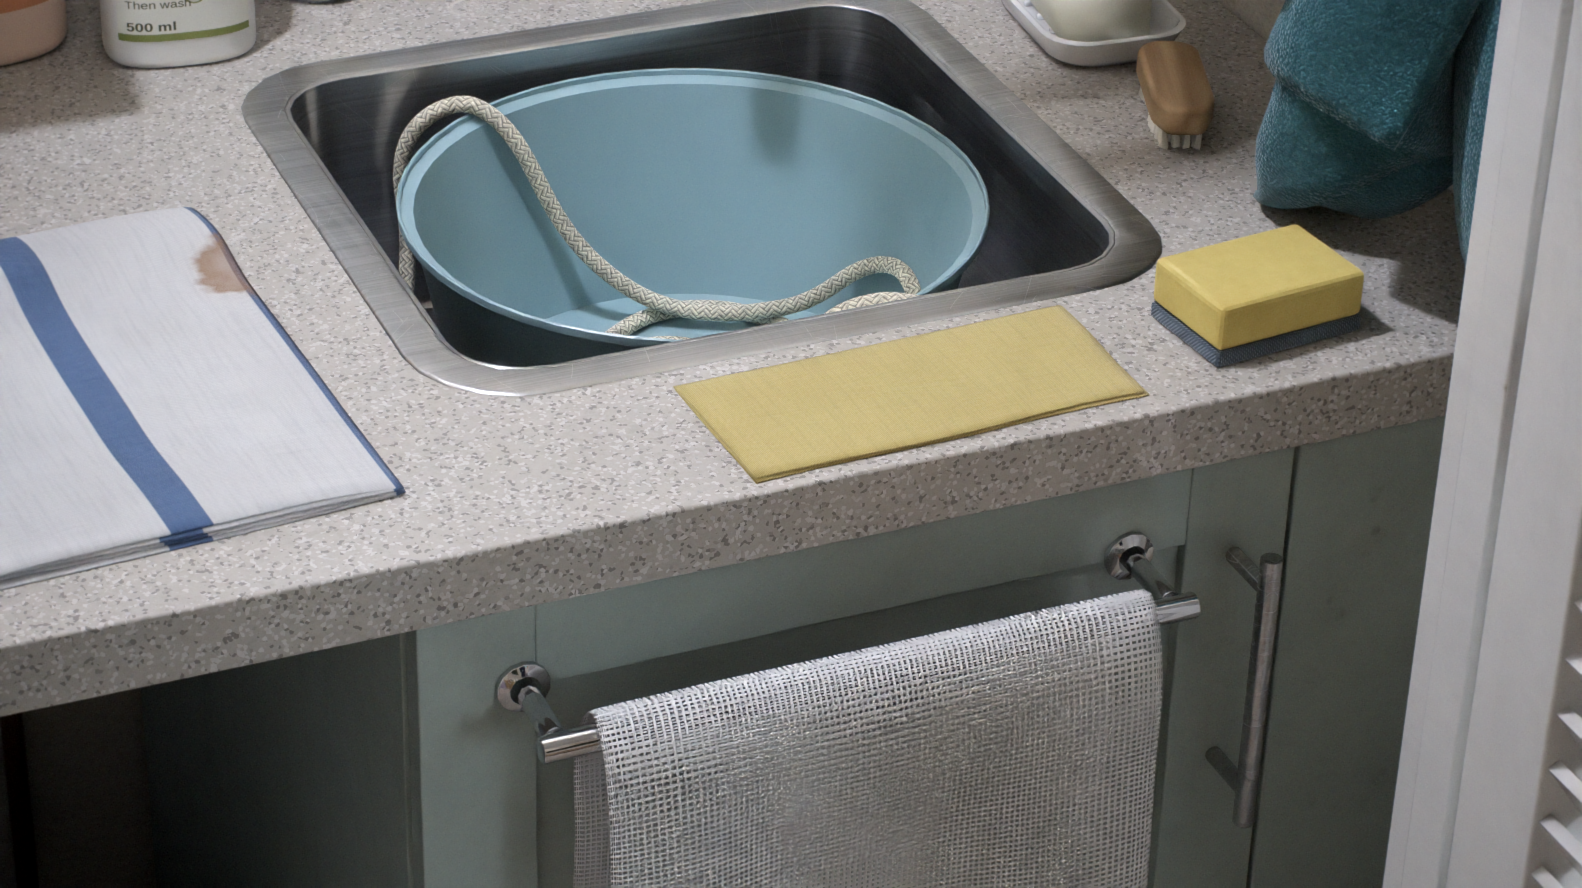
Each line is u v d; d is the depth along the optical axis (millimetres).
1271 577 1925
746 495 1788
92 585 1707
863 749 1830
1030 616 1859
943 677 1837
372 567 1725
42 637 1671
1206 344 1906
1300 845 2096
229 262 1959
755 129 2223
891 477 1816
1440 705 1834
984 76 2183
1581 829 1733
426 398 1857
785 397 1861
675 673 1868
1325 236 2028
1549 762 1702
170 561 1725
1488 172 1726
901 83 2247
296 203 2031
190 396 1841
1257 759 1986
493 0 2261
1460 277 1992
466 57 2189
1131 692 1881
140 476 1774
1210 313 1894
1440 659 1825
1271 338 1912
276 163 2067
